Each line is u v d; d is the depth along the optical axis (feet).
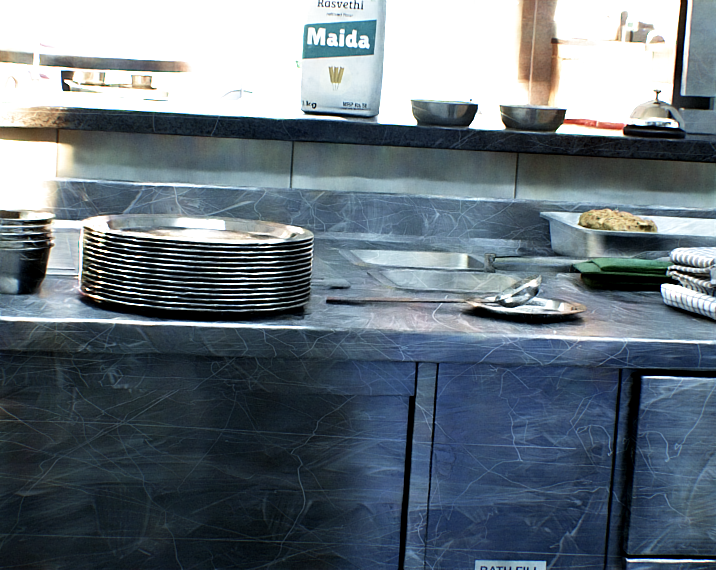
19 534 5.790
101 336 5.672
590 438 6.069
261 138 8.025
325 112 8.528
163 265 5.741
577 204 8.363
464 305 6.441
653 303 6.787
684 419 6.044
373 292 6.613
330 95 8.504
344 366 5.886
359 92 8.476
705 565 6.124
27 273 6.043
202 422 5.845
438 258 7.817
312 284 6.611
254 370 5.836
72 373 5.737
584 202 8.393
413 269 7.301
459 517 6.025
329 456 5.932
